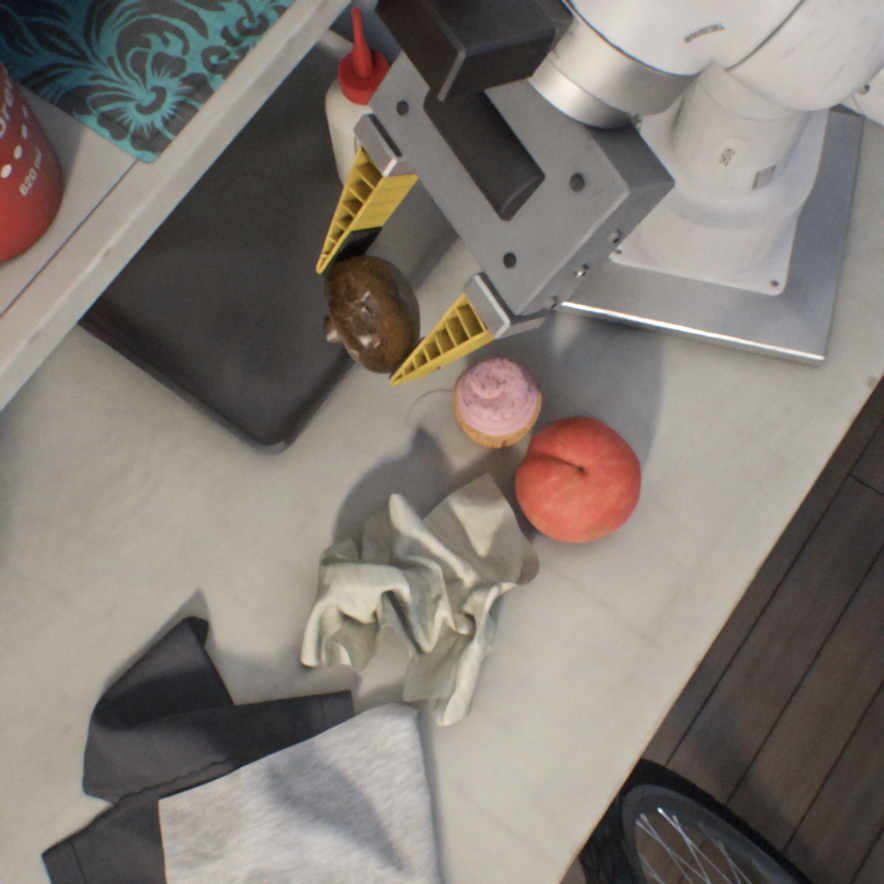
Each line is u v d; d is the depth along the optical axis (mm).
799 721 1608
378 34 983
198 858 763
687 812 1389
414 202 931
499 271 504
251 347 897
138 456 877
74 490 870
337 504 863
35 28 547
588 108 455
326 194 935
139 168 525
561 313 905
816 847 1559
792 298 888
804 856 1556
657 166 474
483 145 480
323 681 825
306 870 761
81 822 800
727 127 751
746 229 822
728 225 823
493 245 502
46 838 797
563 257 480
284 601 842
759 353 889
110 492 869
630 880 1036
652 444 872
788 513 855
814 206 910
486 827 794
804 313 884
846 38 407
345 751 795
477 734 812
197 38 544
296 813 753
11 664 833
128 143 528
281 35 544
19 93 474
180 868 767
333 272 564
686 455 869
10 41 545
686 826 1417
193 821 772
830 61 413
